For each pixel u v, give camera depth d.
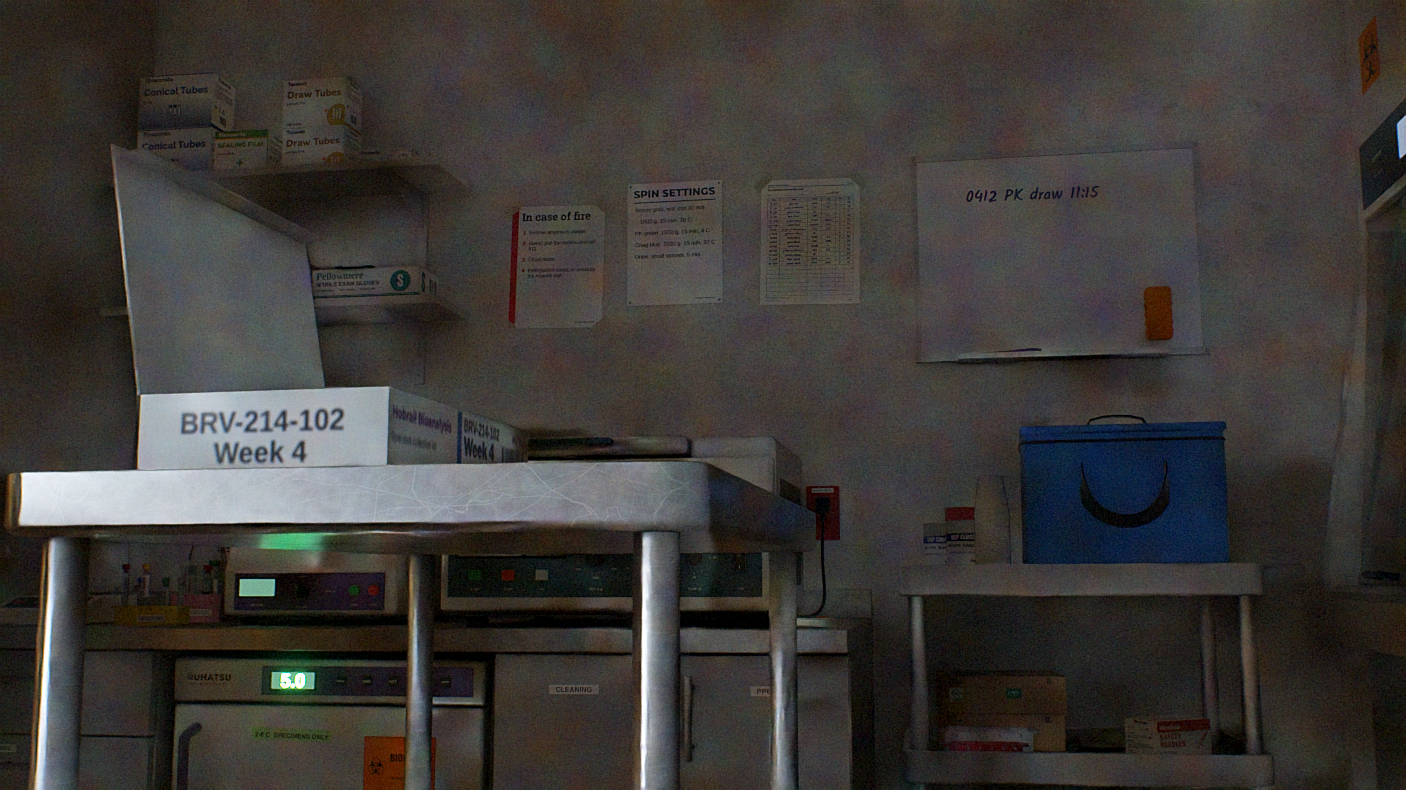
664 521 0.699
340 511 0.728
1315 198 2.871
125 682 2.471
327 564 2.560
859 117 3.061
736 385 3.029
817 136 3.072
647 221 3.110
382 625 2.549
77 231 3.066
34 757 0.759
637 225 3.113
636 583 0.717
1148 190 2.923
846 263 3.021
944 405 2.946
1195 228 2.896
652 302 3.084
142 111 3.202
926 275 2.980
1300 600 2.773
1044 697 2.595
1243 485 2.821
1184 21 2.966
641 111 3.150
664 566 0.715
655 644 0.708
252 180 3.091
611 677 2.323
